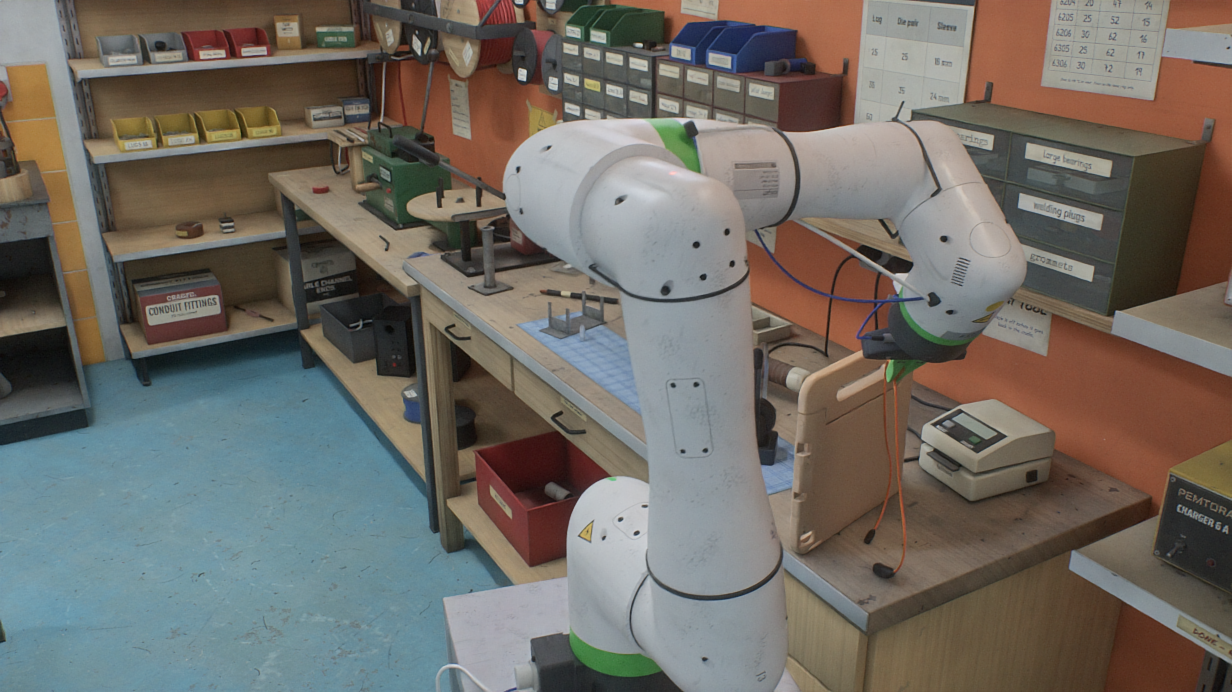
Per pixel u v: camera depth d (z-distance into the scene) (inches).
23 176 138.39
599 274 34.63
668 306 32.22
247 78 171.89
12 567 120.98
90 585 117.68
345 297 179.92
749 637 37.48
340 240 133.17
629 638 41.86
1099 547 52.48
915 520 63.78
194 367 173.32
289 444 148.28
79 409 152.23
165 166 170.01
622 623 41.76
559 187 35.08
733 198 32.13
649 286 32.16
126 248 160.14
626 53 97.91
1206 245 60.60
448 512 121.15
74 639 109.00
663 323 32.55
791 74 83.71
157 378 169.36
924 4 74.63
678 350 32.84
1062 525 63.17
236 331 170.65
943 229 44.00
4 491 136.78
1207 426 62.73
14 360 165.29
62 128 161.62
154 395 163.45
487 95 143.19
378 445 147.85
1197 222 60.79
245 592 116.30
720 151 39.49
